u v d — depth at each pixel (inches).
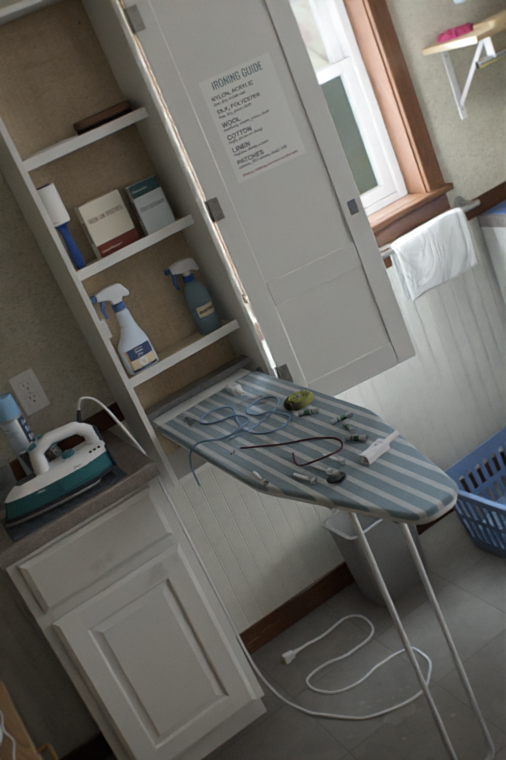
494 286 125.64
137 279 102.52
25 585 88.17
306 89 95.60
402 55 112.62
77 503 88.13
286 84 95.11
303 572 119.12
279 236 99.06
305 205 98.96
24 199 91.98
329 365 104.51
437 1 114.43
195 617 96.13
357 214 100.59
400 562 114.66
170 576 94.07
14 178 91.06
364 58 114.94
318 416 86.40
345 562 121.31
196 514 110.85
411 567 115.75
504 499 121.47
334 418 83.38
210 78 92.89
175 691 96.52
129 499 90.97
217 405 98.80
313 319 102.55
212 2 91.09
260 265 99.31
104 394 103.27
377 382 119.55
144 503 91.48
